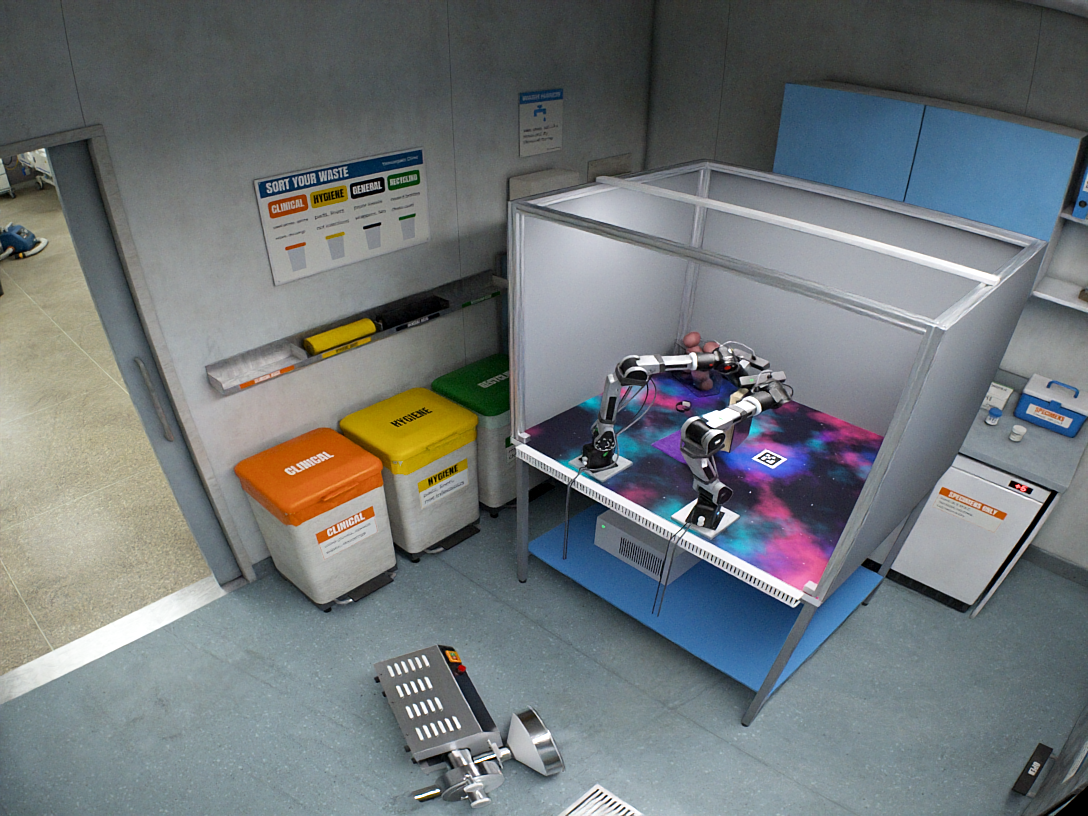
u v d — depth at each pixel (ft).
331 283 8.245
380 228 8.313
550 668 8.328
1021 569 9.392
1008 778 6.408
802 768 6.935
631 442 7.876
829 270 7.461
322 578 8.557
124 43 5.408
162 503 10.986
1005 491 7.549
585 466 7.369
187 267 6.919
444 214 8.906
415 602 9.282
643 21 9.570
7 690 7.603
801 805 6.518
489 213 9.420
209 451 8.138
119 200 6.094
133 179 6.109
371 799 6.738
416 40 7.375
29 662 8.044
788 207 7.449
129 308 6.863
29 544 10.013
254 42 6.206
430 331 9.722
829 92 7.604
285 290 7.859
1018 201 6.744
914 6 7.222
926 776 6.642
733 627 7.990
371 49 7.076
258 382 7.774
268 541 8.889
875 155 7.627
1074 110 6.588
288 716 7.650
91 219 6.174
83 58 5.239
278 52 6.422
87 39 5.172
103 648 8.369
